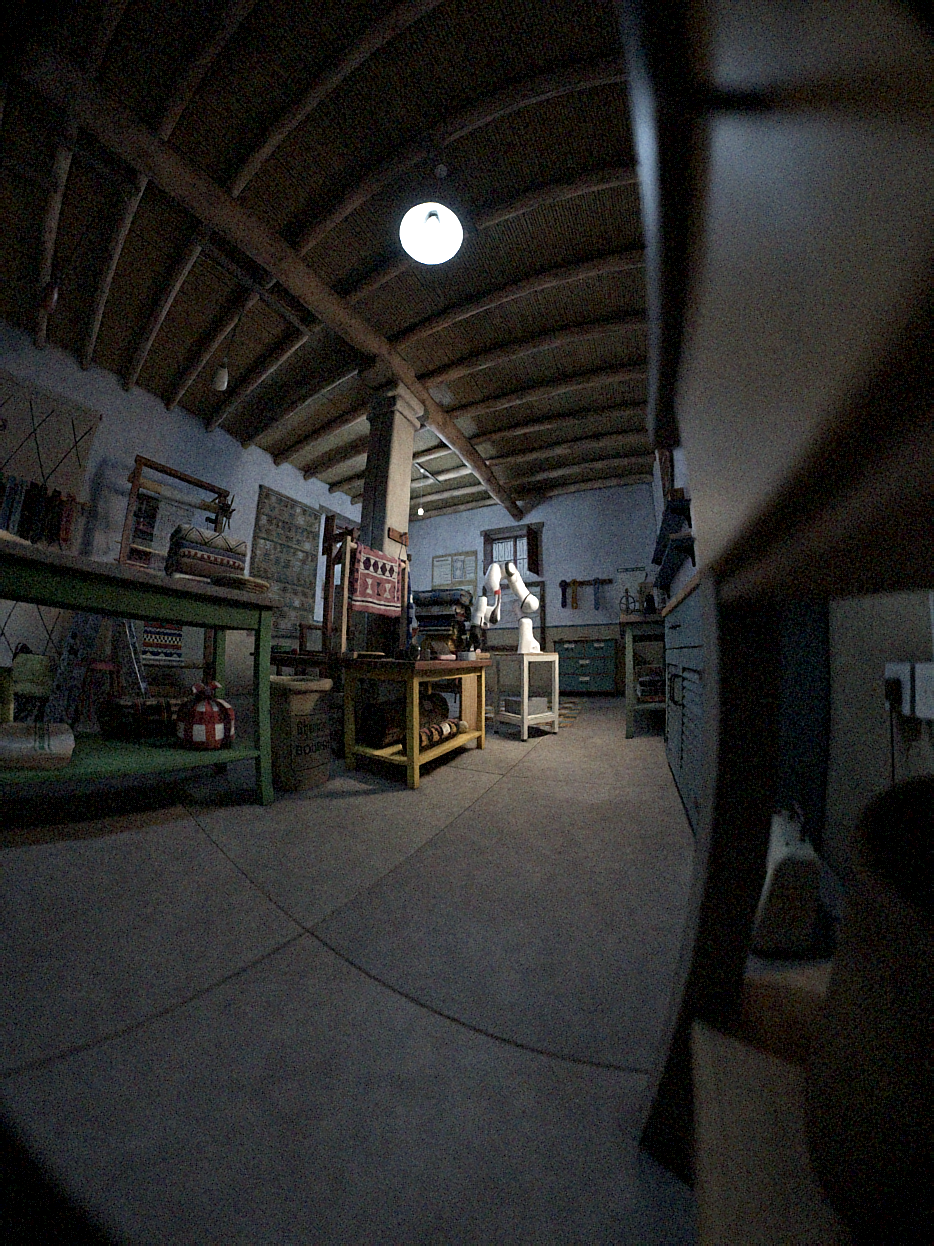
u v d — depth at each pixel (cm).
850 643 56.3
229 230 115.8
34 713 100.3
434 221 116.7
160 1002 24.0
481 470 436.0
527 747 226.6
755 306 8.3
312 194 135.0
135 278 130.7
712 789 23.1
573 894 73.9
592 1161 15.8
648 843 93.0
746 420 11.6
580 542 554.6
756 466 11.4
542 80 82.6
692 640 100.8
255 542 397.1
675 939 51.4
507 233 177.3
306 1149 14.7
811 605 70.1
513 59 77.7
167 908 44.0
